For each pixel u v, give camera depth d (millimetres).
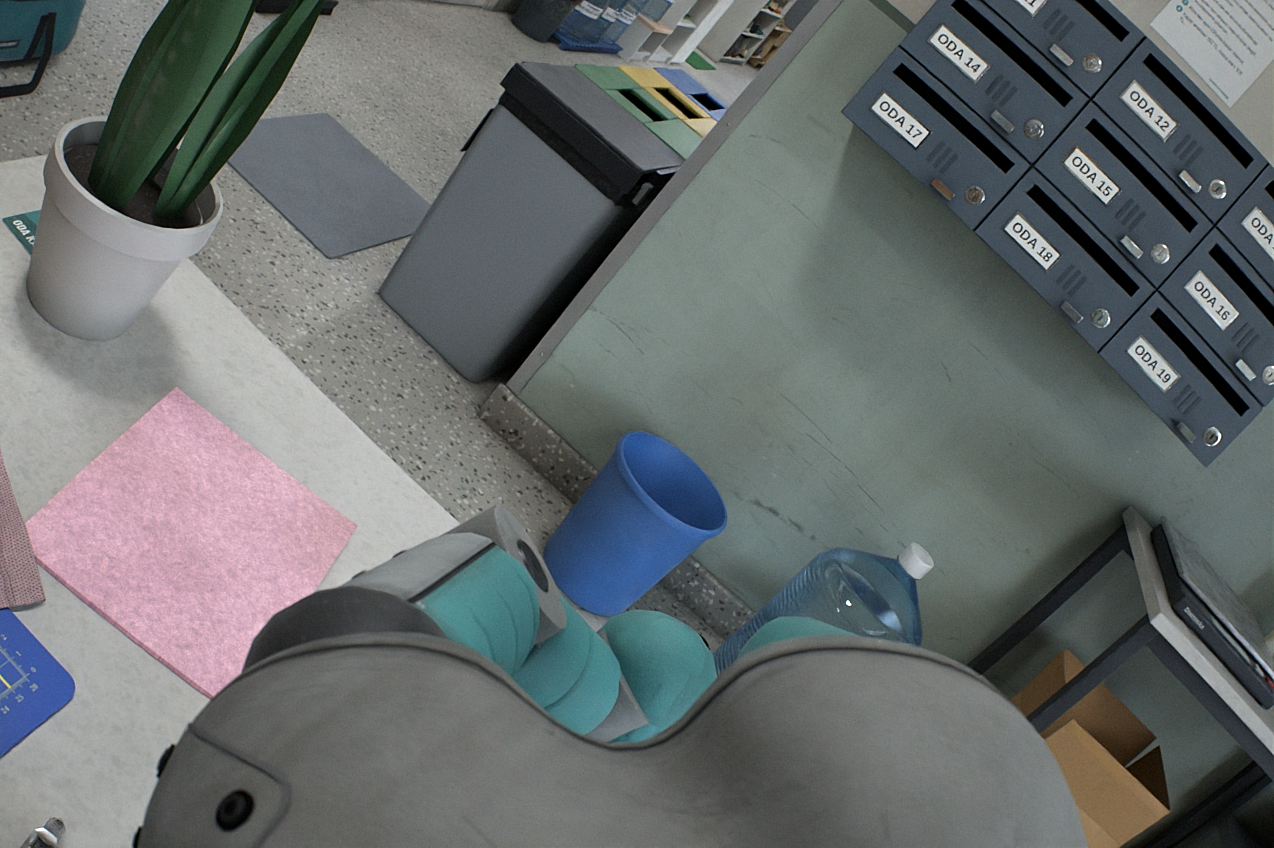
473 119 3690
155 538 511
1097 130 1782
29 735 387
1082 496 1979
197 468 568
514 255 2267
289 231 2364
